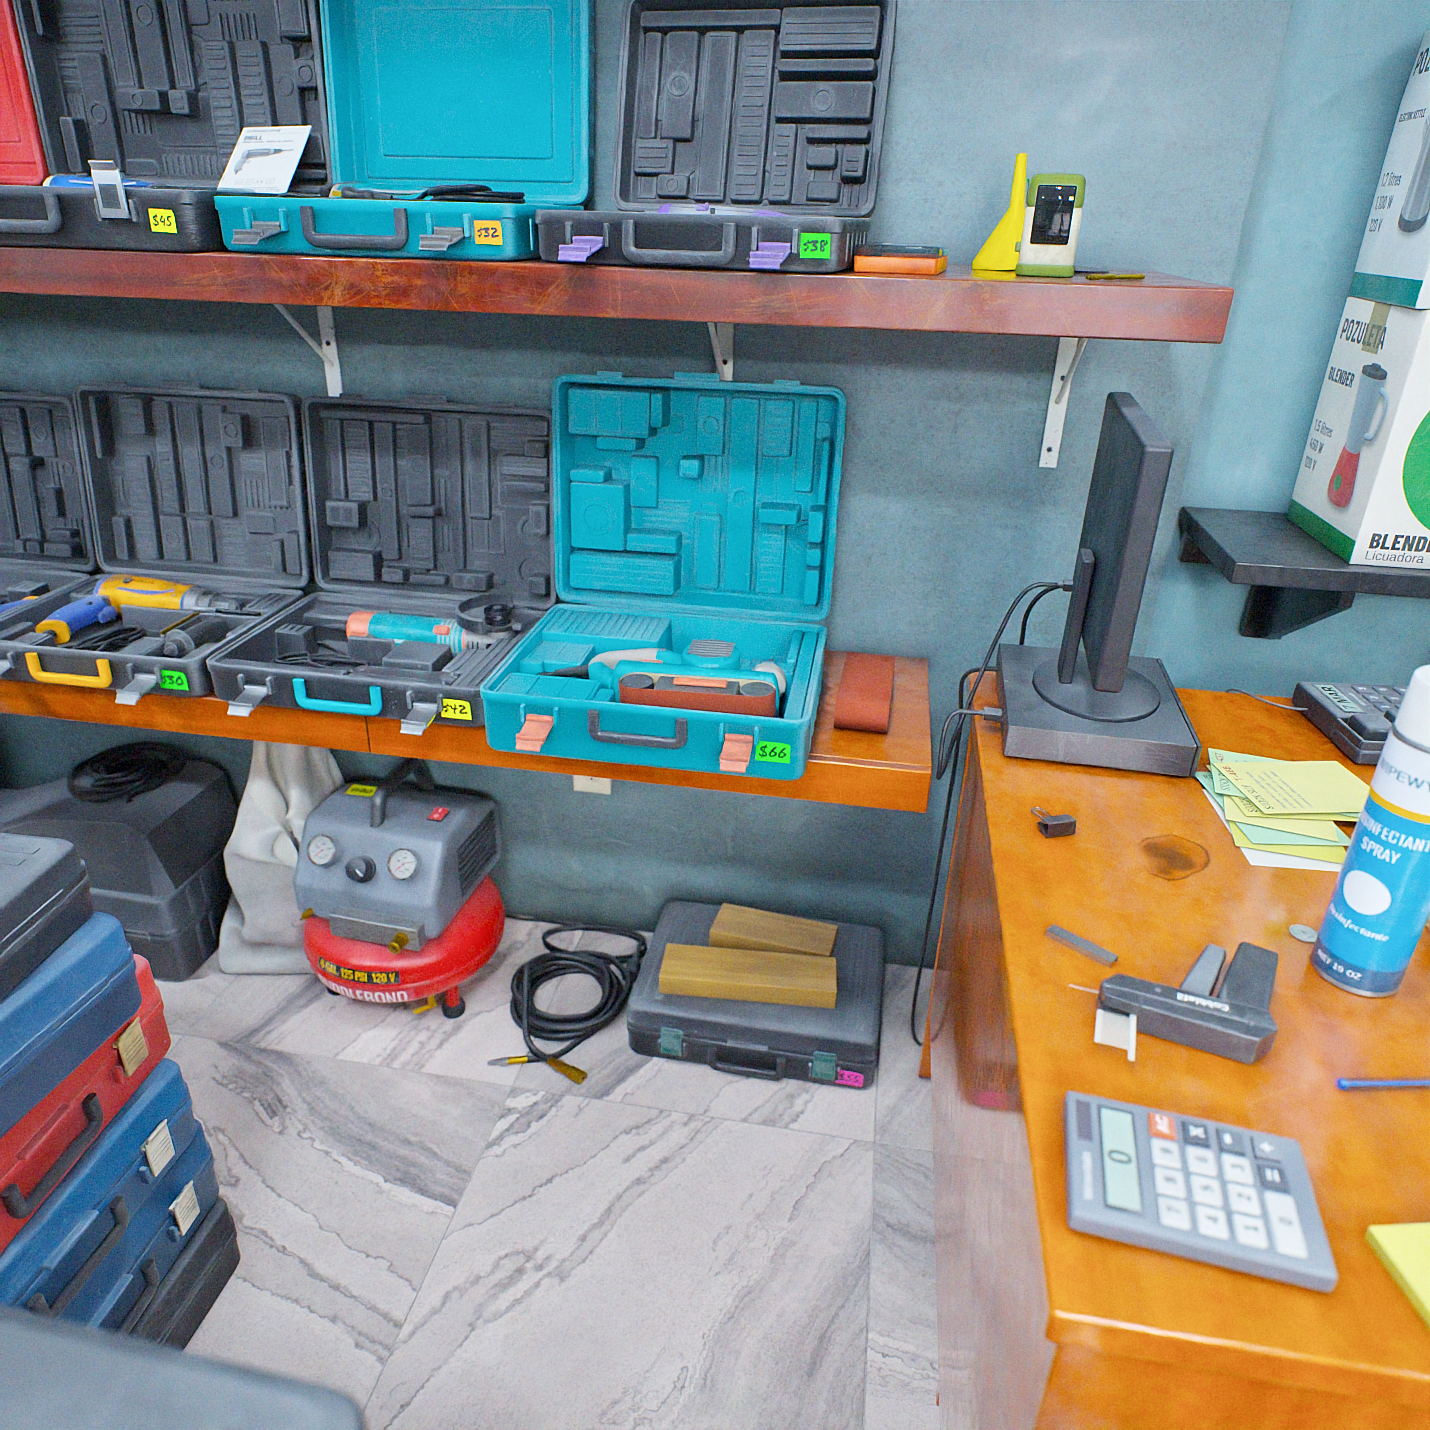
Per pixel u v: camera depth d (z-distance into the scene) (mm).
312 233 1197
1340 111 1351
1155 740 1144
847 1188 1540
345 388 1688
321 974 1764
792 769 1317
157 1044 1220
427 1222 1471
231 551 1807
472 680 1450
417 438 1672
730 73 1356
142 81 1517
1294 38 1327
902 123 1391
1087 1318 587
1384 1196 664
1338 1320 588
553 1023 1809
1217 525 1495
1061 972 855
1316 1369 571
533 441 1631
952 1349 1050
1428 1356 570
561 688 1378
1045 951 879
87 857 1831
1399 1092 745
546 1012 1801
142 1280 1211
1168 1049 778
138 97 1496
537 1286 1388
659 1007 1723
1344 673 1669
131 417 1723
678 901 1987
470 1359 1298
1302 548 1398
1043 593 1332
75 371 1757
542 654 1500
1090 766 1180
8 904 948
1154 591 1605
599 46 1413
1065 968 859
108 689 1541
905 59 1359
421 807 1780
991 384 1515
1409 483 1281
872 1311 1368
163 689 1506
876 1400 1265
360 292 1218
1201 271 1406
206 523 1786
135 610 1701
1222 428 1542
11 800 2057
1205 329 1083
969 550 1627
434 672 1481
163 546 1812
